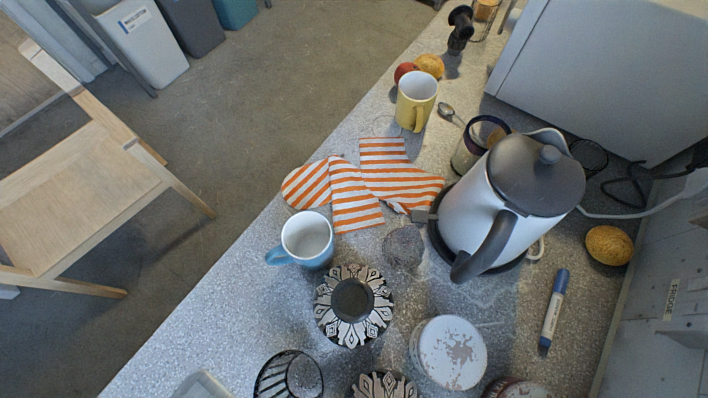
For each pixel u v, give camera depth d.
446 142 0.650
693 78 0.459
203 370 0.464
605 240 0.524
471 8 0.692
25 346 1.286
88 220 1.057
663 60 0.463
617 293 0.519
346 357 0.475
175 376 0.463
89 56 1.864
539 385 0.397
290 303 0.509
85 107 1.018
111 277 1.410
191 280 1.407
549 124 0.673
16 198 1.102
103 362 1.263
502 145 0.384
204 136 1.752
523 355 0.478
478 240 0.443
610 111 0.565
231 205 1.569
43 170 1.113
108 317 1.337
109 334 1.308
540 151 0.356
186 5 1.753
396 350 0.480
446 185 0.606
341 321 0.419
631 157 0.609
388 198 0.581
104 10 1.757
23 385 1.226
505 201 0.359
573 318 0.502
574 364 0.473
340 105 1.858
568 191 0.355
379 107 0.690
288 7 2.253
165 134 1.756
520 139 0.386
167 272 1.422
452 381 0.382
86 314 1.341
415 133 0.660
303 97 1.883
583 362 0.475
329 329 0.430
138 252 1.461
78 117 1.804
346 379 0.463
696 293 0.355
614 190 0.604
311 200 0.586
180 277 1.412
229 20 2.059
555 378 0.465
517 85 0.632
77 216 1.066
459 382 0.381
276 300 0.511
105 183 1.125
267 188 1.613
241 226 1.521
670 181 0.576
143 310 1.350
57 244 1.020
